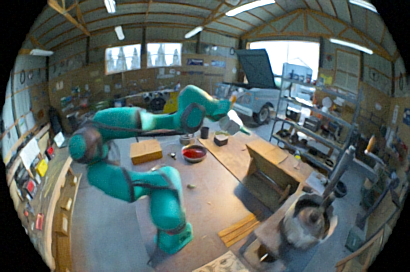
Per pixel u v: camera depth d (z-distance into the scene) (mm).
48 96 1971
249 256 418
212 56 5330
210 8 3276
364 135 1855
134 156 980
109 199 1406
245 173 993
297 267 179
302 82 1653
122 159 2298
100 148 312
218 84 4442
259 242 483
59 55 1760
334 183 281
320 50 2600
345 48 1750
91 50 2710
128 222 1179
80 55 2430
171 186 375
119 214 1242
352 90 2060
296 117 2066
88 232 801
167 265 366
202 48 5056
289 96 2233
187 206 710
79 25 1366
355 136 1820
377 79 978
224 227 589
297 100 1896
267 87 4321
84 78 2933
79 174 1409
